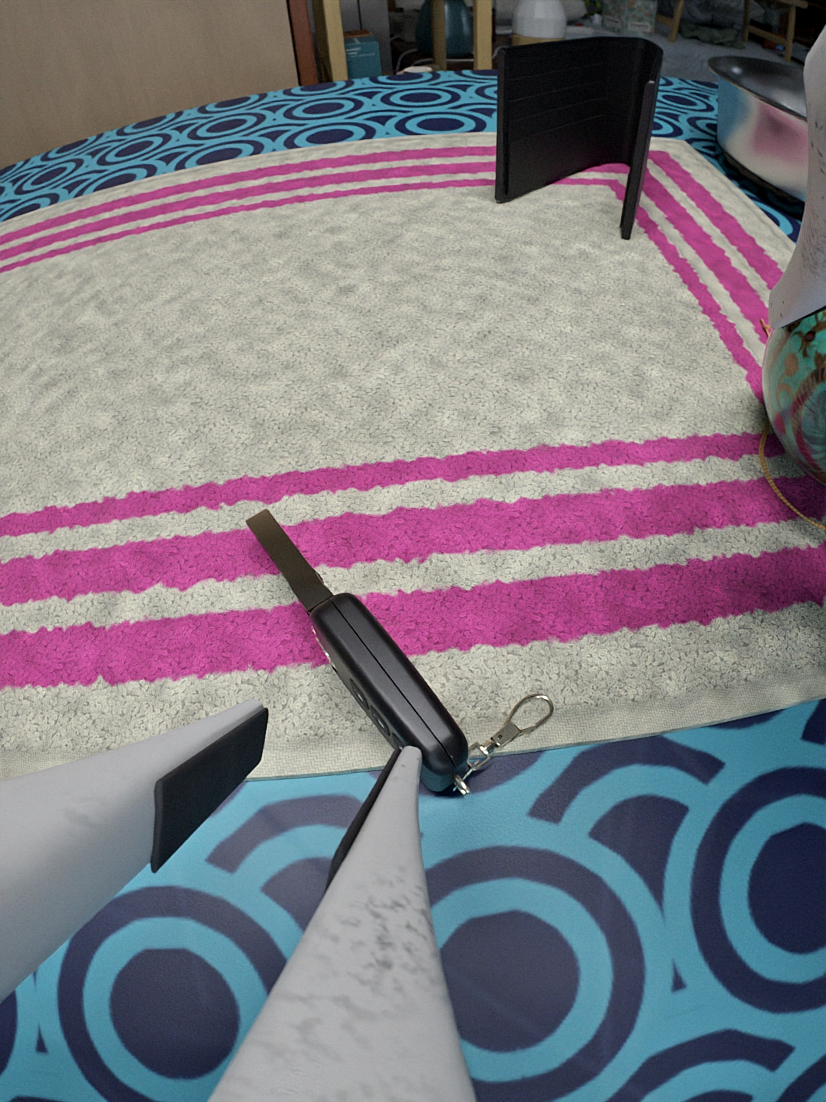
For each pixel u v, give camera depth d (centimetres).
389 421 20.6
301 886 13.5
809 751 14.1
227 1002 12.0
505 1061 11.0
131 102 57.8
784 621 15.8
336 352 22.7
